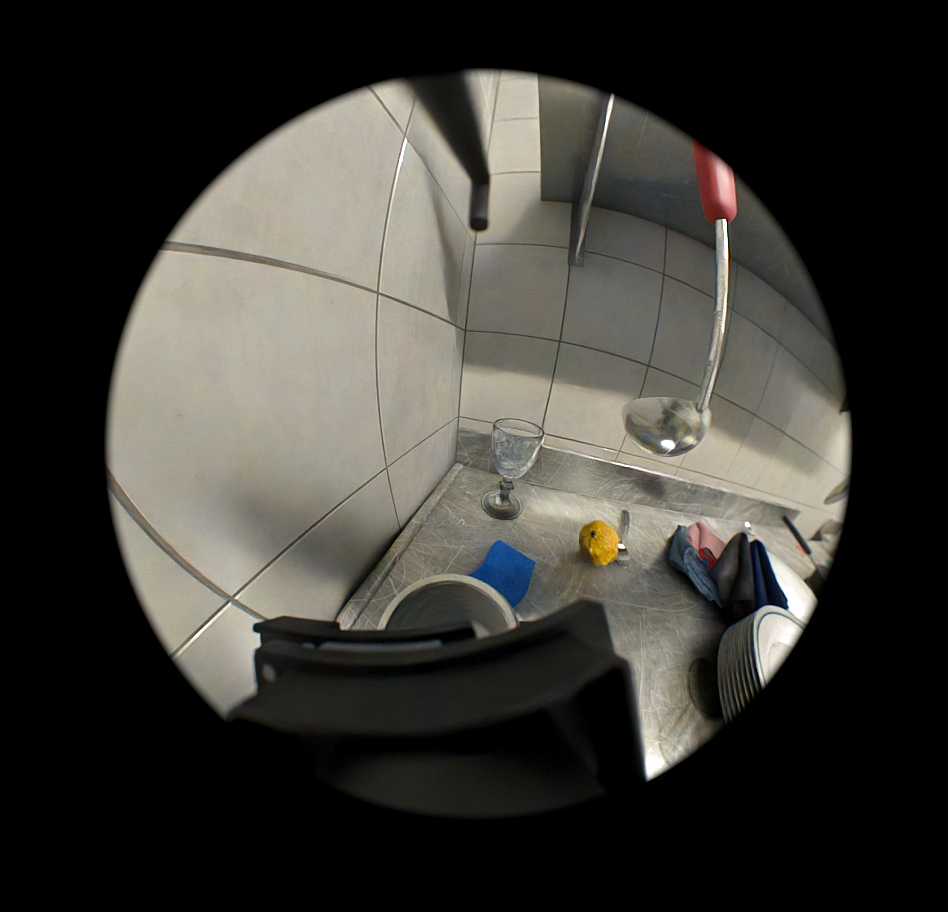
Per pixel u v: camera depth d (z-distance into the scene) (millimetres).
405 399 224
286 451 92
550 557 244
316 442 116
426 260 168
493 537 275
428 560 225
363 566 187
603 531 208
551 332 304
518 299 294
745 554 110
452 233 187
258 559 68
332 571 138
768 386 142
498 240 247
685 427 82
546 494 386
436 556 233
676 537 238
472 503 343
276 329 65
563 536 281
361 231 82
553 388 348
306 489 111
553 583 204
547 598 185
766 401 155
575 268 236
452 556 236
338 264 82
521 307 299
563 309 279
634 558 228
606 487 368
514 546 261
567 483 394
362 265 101
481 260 274
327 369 111
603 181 101
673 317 206
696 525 246
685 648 82
